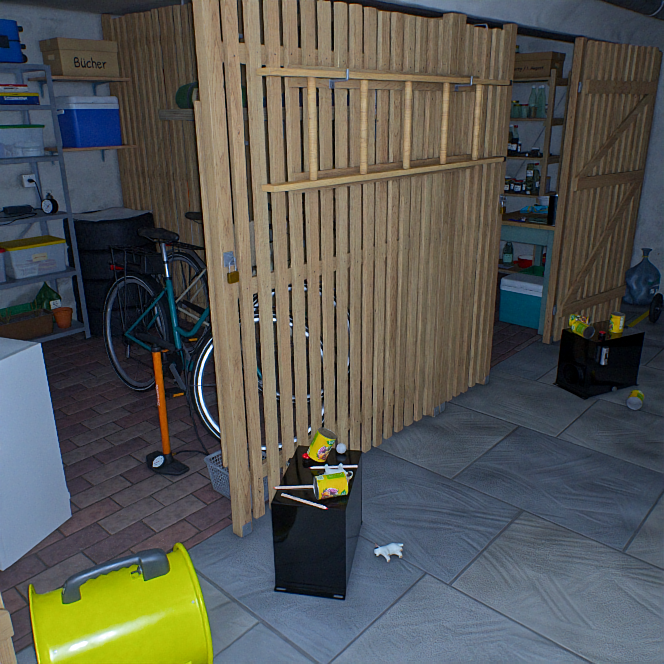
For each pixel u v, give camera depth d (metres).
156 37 4.205
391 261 2.761
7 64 3.791
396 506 2.602
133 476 2.841
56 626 1.526
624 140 4.210
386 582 2.184
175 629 1.604
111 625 1.556
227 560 2.301
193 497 2.681
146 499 2.671
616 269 4.613
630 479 2.769
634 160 4.354
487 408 3.442
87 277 4.455
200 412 2.927
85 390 3.732
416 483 2.760
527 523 2.485
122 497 2.687
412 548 2.352
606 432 3.172
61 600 1.581
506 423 3.275
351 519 2.174
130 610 1.587
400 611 2.056
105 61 4.345
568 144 3.928
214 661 1.879
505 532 2.434
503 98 3.174
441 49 2.700
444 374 3.344
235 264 2.074
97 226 4.315
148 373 3.964
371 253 2.641
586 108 3.843
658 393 3.596
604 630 1.971
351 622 2.015
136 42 4.369
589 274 4.379
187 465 2.924
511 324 4.787
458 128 2.927
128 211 4.775
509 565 2.257
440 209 2.990
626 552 2.318
